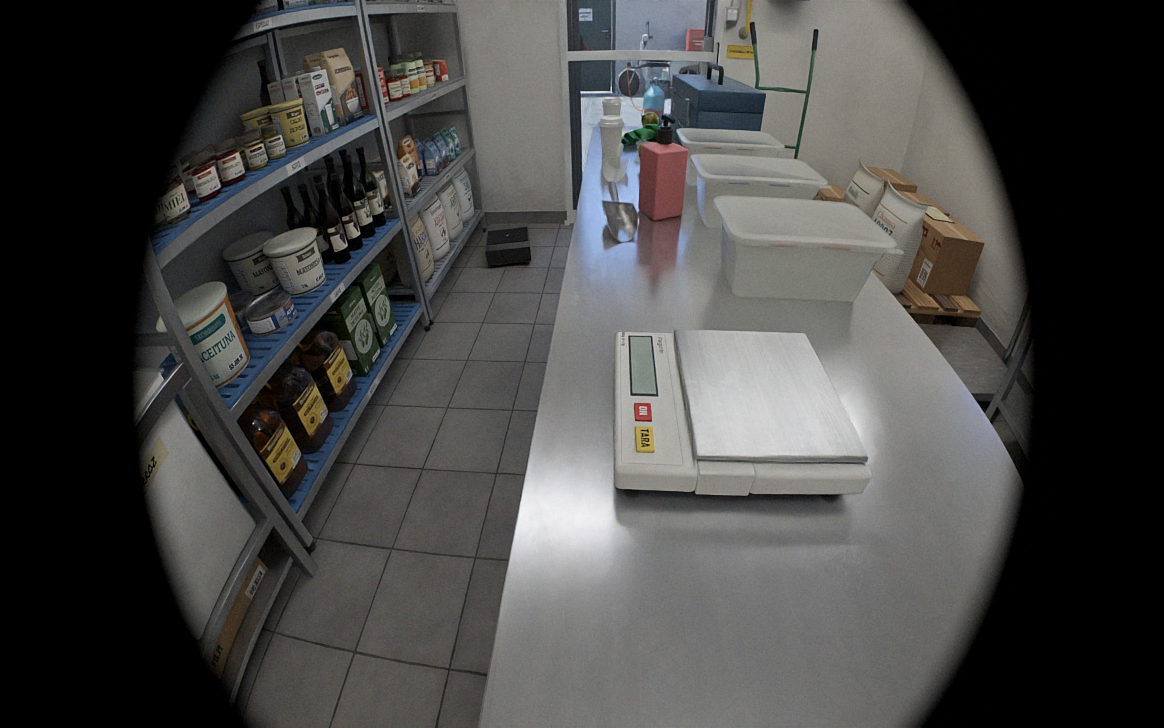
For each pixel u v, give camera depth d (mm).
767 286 622
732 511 376
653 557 347
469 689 1001
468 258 2799
